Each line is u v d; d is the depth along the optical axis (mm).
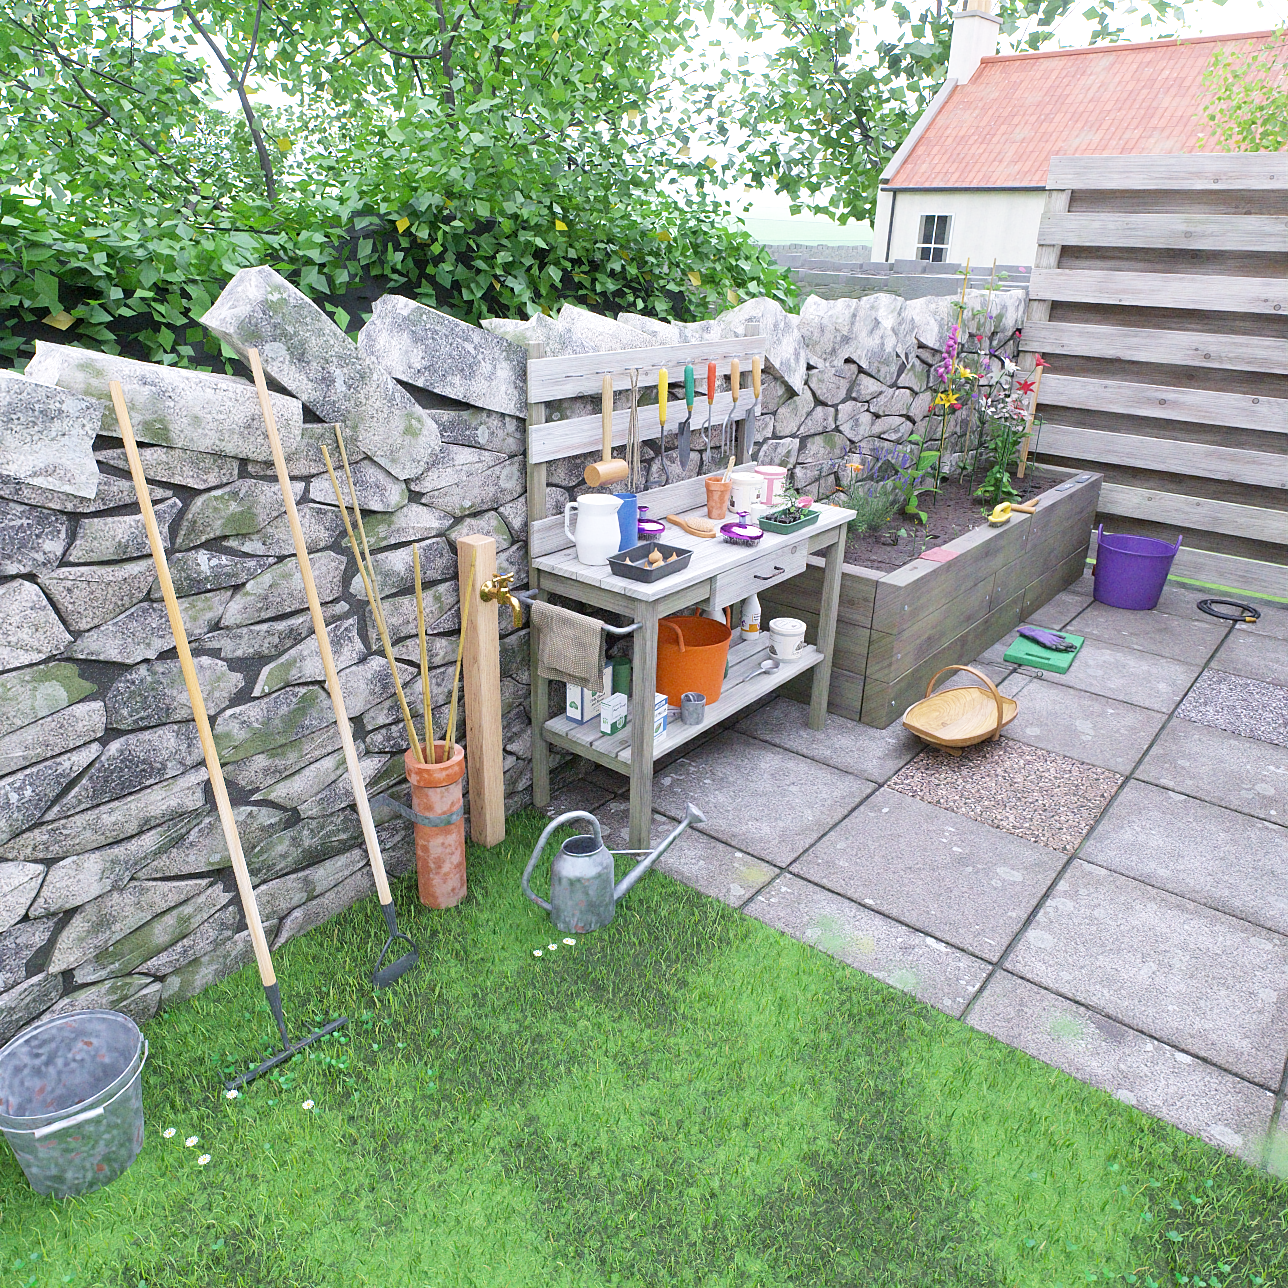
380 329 2270
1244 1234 1766
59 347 1810
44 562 1742
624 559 2605
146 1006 2135
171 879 2129
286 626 2169
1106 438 5156
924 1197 1811
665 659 2929
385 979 2270
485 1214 1742
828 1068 2091
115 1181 1796
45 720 1813
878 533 4073
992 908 2610
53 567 1757
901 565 3691
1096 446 5198
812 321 3553
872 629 3449
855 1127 1935
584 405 2737
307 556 2025
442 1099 1987
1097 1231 1763
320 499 2161
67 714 1838
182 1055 2072
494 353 2423
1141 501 5139
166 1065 2022
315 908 2445
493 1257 1685
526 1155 1873
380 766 2499
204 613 2013
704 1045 2140
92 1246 1682
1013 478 5112
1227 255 4699
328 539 2203
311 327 2017
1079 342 5104
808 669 3662
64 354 1684
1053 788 3200
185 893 2149
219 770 1916
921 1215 1782
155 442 1842
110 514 1826
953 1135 1943
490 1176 1811
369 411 2168
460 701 2684
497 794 2756
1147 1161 1901
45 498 1714
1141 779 3276
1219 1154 1921
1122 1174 1873
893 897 2641
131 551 1857
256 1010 2171
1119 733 3578
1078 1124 1977
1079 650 4297
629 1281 1653
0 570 1692
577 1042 2137
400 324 2224
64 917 1962
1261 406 4690
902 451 4288
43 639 1777
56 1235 1698
